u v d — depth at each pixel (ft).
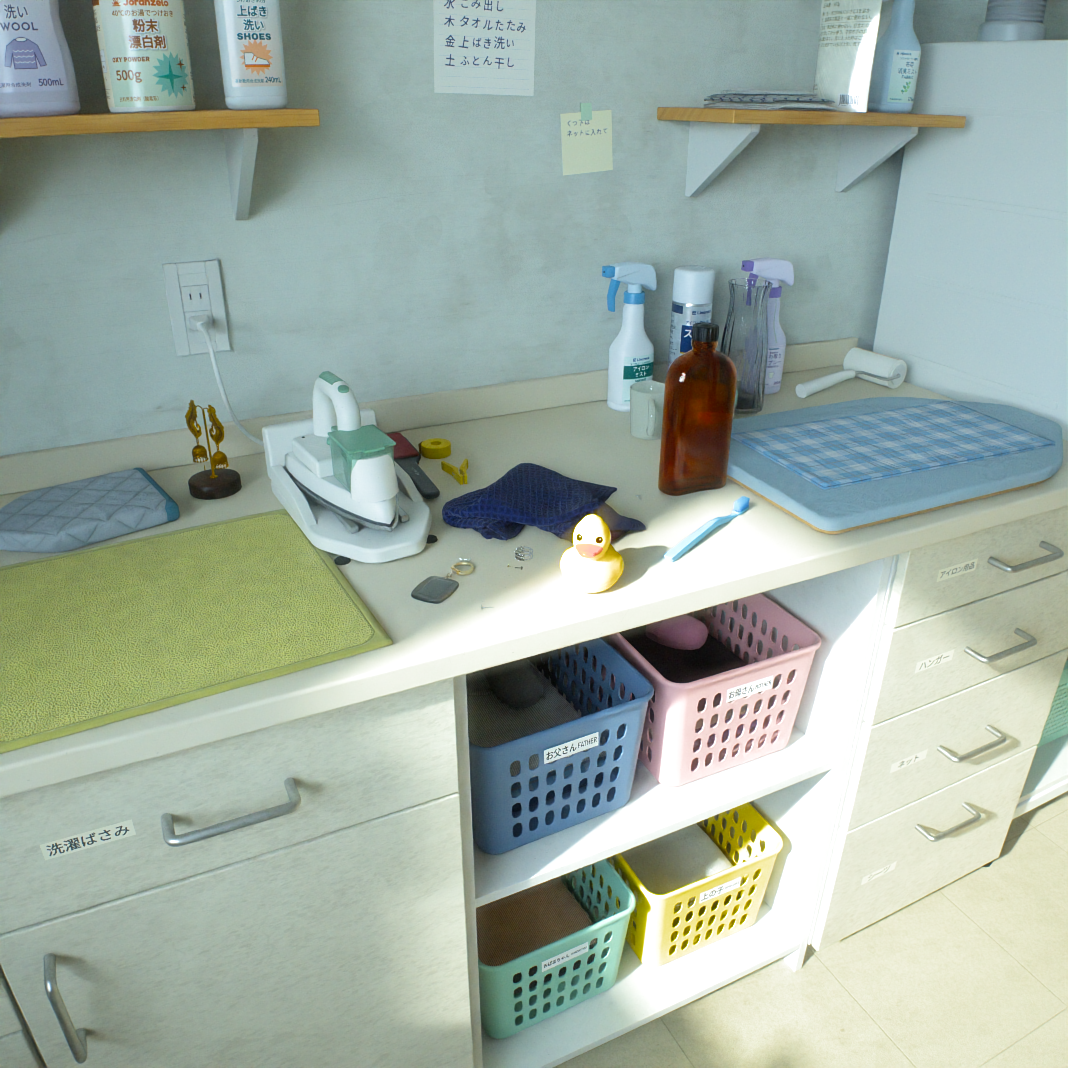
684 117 4.162
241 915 2.801
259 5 3.086
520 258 4.349
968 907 5.175
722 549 3.277
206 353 3.871
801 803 4.461
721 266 4.895
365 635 2.718
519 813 3.824
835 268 5.265
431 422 4.440
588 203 4.389
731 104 4.214
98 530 3.252
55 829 2.383
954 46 4.552
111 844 2.482
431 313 4.262
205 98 3.462
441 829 3.039
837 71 4.224
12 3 2.752
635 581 3.059
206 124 2.967
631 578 3.078
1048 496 3.774
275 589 2.967
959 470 3.765
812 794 4.366
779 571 3.175
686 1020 4.541
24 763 2.201
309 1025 3.153
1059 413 4.461
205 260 3.700
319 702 2.525
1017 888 5.296
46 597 2.904
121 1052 2.812
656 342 4.909
